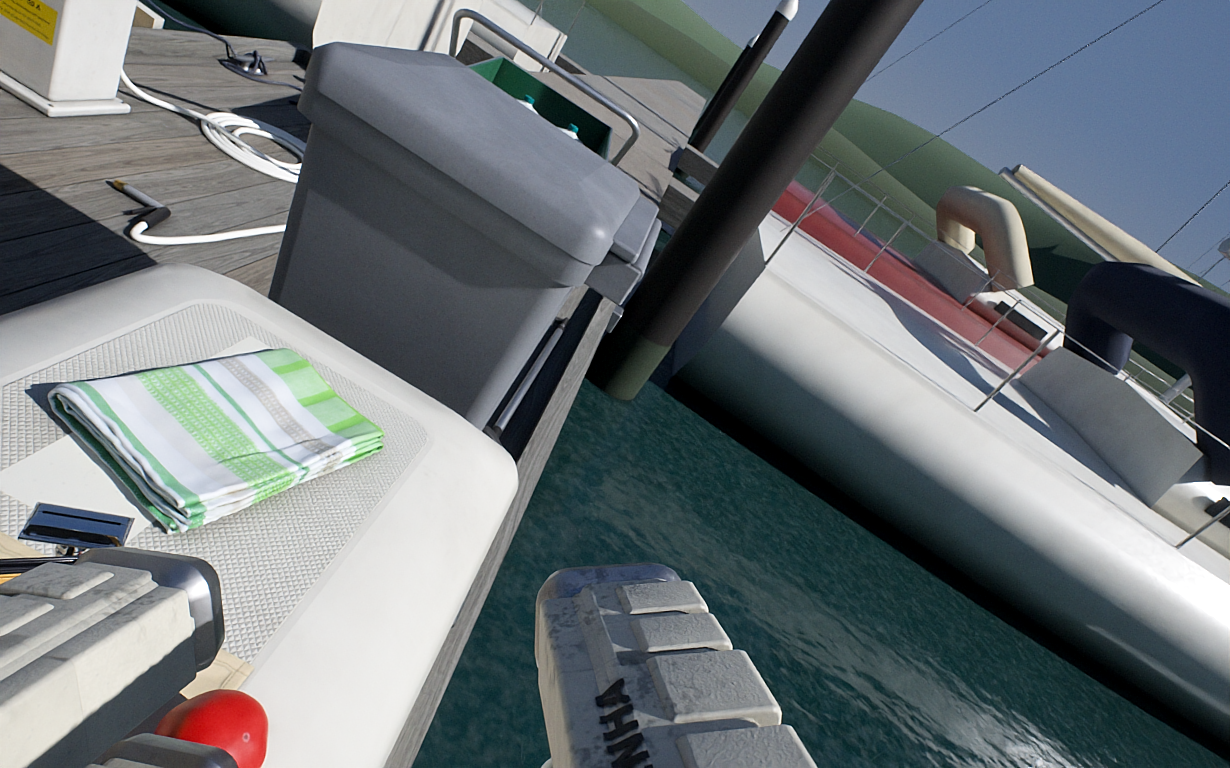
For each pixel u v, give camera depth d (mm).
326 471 640
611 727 62
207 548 520
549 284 970
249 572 524
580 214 915
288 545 561
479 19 1964
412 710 1097
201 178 2149
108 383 564
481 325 1017
